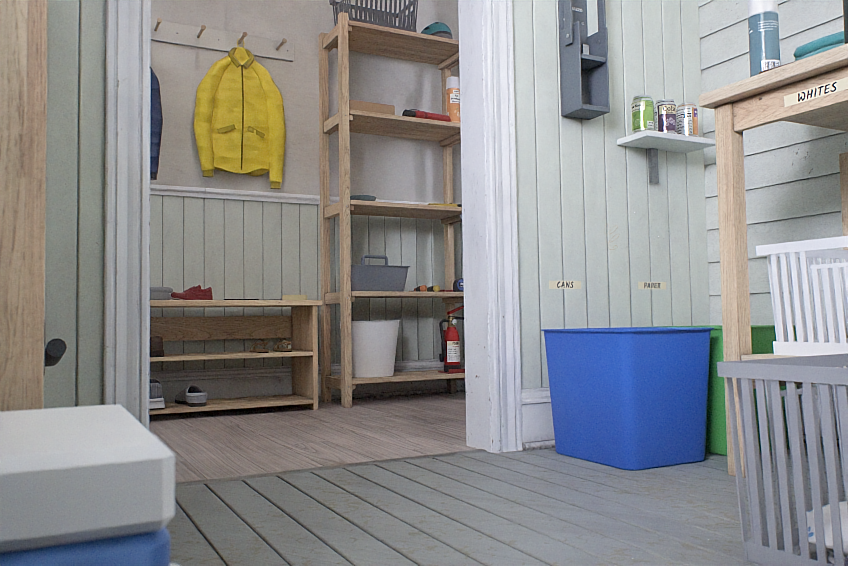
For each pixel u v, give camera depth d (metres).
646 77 2.412
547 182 2.203
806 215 2.176
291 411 3.075
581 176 2.265
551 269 2.193
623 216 2.335
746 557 1.118
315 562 1.147
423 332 3.753
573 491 1.586
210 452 2.132
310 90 3.542
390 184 3.712
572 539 1.245
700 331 1.880
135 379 1.628
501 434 2.060
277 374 3.369
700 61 2.533
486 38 2.112
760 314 2.314
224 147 3.276
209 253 3.282
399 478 1.743
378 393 3.587
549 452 2.049
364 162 3.653
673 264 2.423
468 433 2.167
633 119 2.291
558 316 2.195
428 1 3.872
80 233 1.611
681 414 1.849
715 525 1.315
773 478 1.683
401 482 1.700
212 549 1.221
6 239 0.712
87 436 0.489
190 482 1.716
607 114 2.327
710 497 1.517
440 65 3.787
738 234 1.720
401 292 3.318
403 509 1.458
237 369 3.302
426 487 1.646
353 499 1.545
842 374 0.978
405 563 1.136
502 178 2.112
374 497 1.560
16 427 0.538
